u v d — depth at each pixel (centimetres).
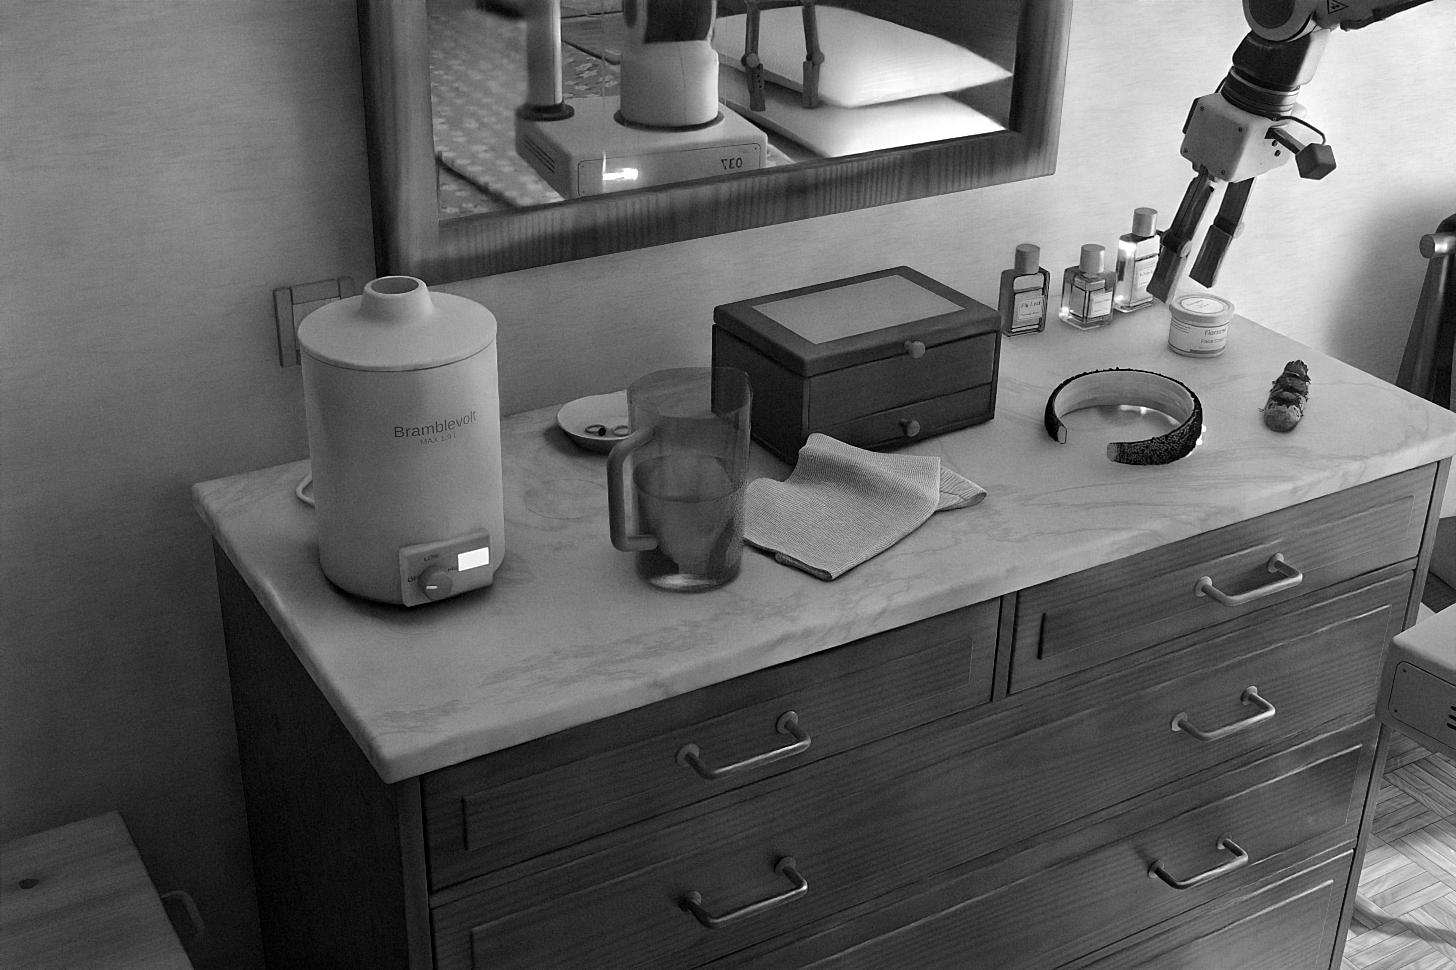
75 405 162.8
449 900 142.9
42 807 177.3
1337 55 227.8
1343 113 232.6
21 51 148.6
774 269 196.4
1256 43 156.2
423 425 142.2
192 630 177.9
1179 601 174.2
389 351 140.5
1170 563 171.8
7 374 158.6
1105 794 181.2
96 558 169.7
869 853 165.7
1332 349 250.6
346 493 145.4
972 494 167.0
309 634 146.2
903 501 165.4
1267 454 178.8
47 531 166.2
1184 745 184.0
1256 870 201.0
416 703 137.7
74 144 153.7
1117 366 197.8
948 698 163.3
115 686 176.1
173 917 190.2
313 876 166.2
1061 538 162.7
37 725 173.5
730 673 145.6
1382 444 181.3
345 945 161.0
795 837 159.7
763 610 150.7
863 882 167.5
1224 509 169.5
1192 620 177.1
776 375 172.0
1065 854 181.7
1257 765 192.9
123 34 152.2
